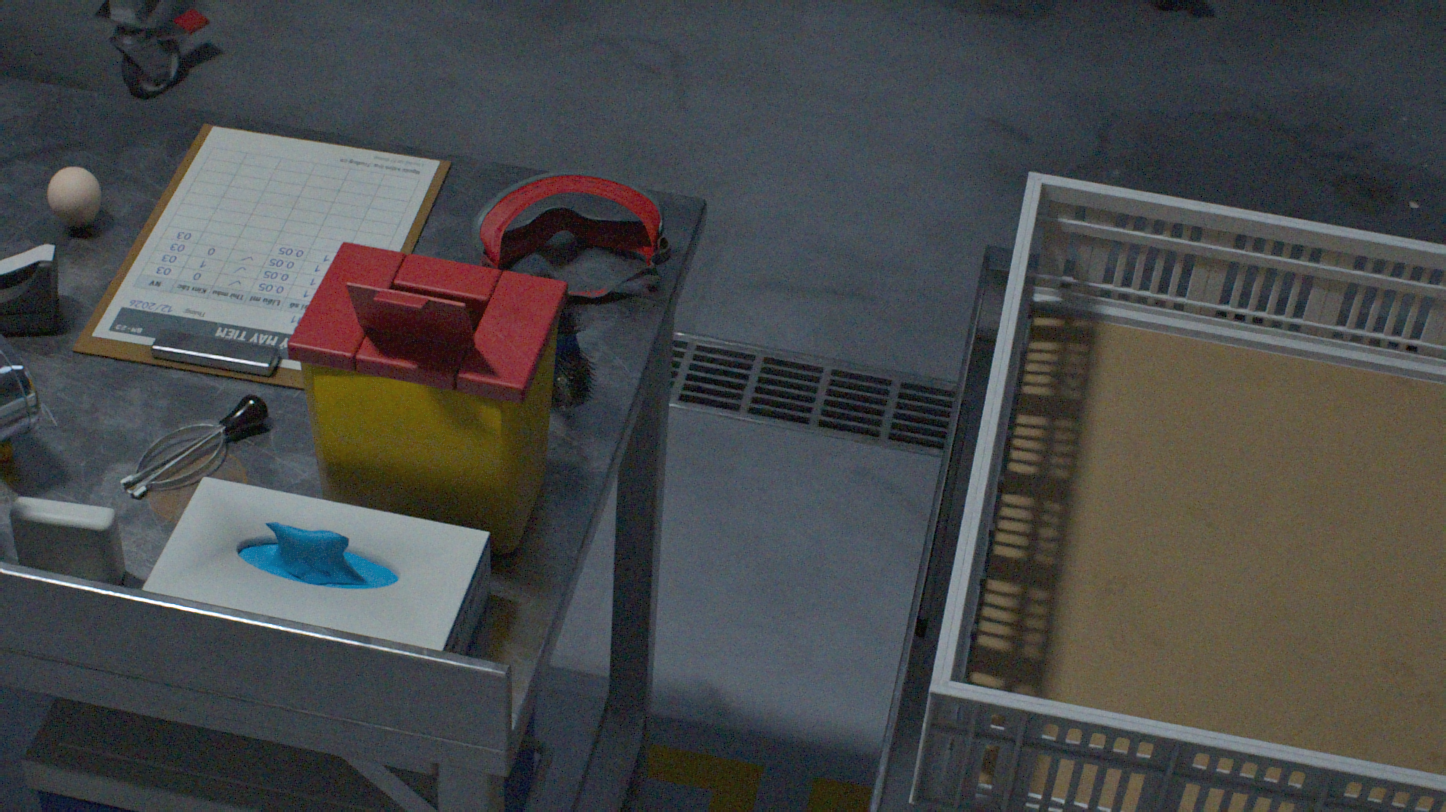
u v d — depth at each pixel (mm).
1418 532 1781
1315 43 3970
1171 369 1902
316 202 2036
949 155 3656
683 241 2036
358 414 1663
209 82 3664
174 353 1866
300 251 1985
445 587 1630
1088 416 1852
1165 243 1891
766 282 3394
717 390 3220
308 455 1809
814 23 3905
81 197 1957
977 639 1669
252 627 1574
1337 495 1805
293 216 2019
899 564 2995
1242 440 1844
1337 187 3666
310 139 2108
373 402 1651
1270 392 1889
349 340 1632
